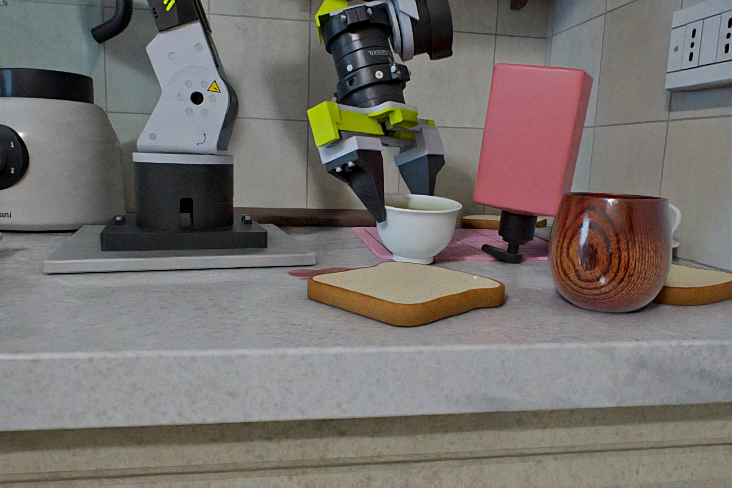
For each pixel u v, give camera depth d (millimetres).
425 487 346
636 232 350
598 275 358
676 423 364
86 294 374
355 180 490
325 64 866
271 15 842
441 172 923
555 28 883
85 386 271
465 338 311
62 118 620
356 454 332
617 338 320
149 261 449
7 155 596
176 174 502
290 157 881
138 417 277
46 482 314
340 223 774
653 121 650
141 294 380
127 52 820
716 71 524
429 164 558
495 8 893
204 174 512
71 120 626
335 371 289
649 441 363
